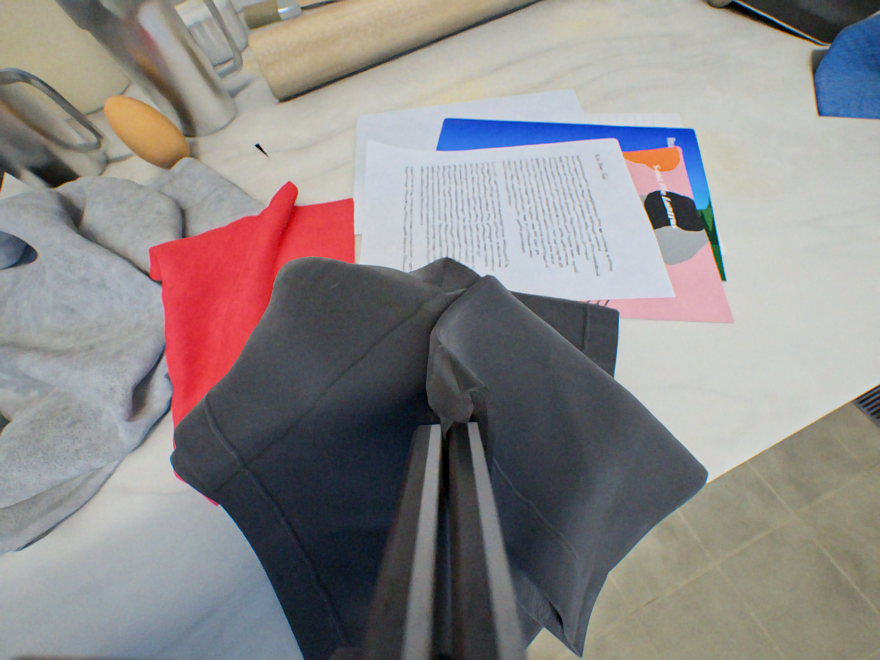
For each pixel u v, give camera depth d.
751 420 0.142
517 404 0.121
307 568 0.131
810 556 0.785
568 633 0.097
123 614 0.134
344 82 0.289
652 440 0.126
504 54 0.283
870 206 0.183
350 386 0.132
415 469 0.065
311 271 0.133
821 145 0.205
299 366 0.140
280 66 0.253
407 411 0.126
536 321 0.143
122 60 0.218
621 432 0.124
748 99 0.229
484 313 0.137
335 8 0.252
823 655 0.713
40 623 0.136
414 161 0.228
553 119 0.238
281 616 0.129
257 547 0.135
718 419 0.144
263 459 0.141
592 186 0.204
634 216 0.191
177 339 0.164
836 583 0.760
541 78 0.263
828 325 0.157
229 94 0.279
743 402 0.146
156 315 0.180
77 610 0.137
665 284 0.173
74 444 0.150
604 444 0.121
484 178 0.216
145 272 0.185
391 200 0.219
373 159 0.221
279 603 0.131
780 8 0.262
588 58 0.269
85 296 0.174
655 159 0.209
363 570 0.129
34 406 0.164
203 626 0.130
